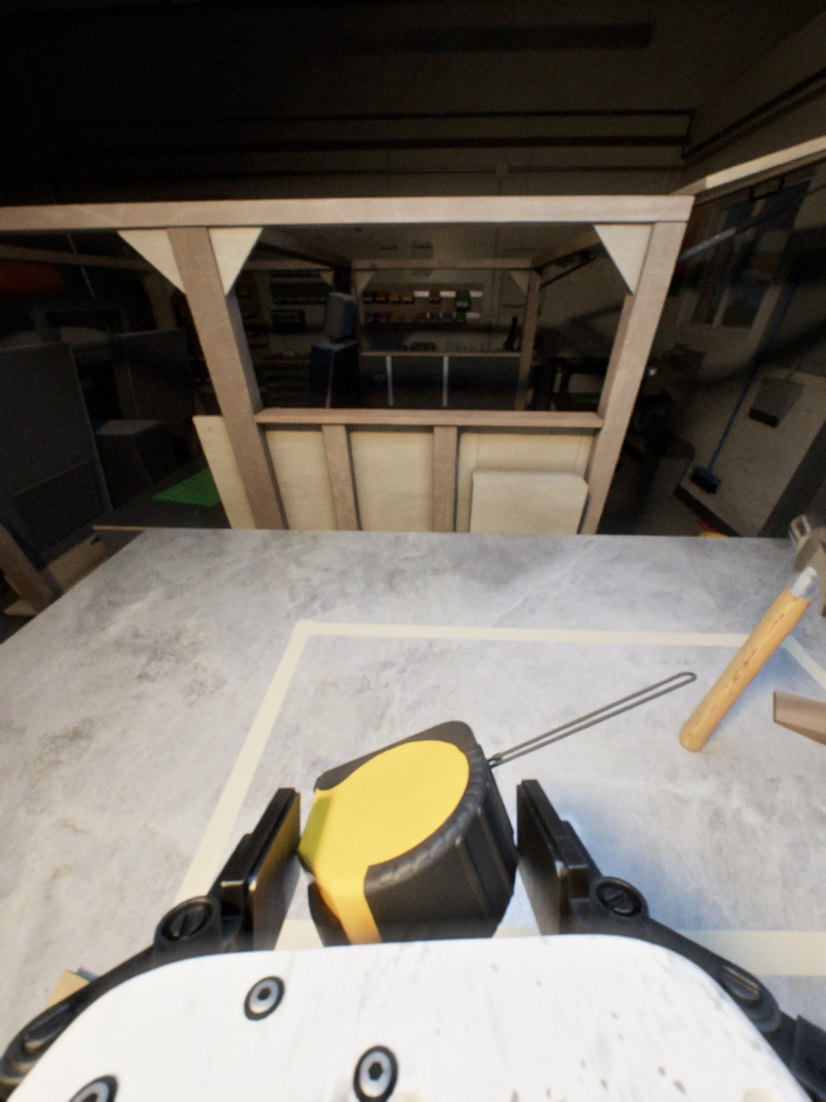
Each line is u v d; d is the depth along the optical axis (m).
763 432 2.245
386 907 0.094
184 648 0.632
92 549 1.753
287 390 3.730
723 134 2.628
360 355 2.120
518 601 0.730
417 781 0.128
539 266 1.741
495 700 0.551
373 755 0.155
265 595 0.745
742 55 2.744
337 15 2.742
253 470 1.067
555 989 0.053
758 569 0.815
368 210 0.730
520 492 0.994
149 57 2.903
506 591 0.755
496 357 2.088
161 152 3.213
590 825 0.419
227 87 2.979
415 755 0.144
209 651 0.627
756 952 0.335
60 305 1.804
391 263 1.871
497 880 0.107
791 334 2.058
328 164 3.208
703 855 0.395
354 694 0.559
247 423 0.990
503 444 1.025
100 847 0.401
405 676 0.586
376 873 0.097
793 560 0.843
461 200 0.715
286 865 0.109
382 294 3.701
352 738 0.503
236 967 0.056
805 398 1.980
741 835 0.410
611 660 0.611
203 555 0.861
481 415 0.967
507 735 0.506
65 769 0.468
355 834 0.114
